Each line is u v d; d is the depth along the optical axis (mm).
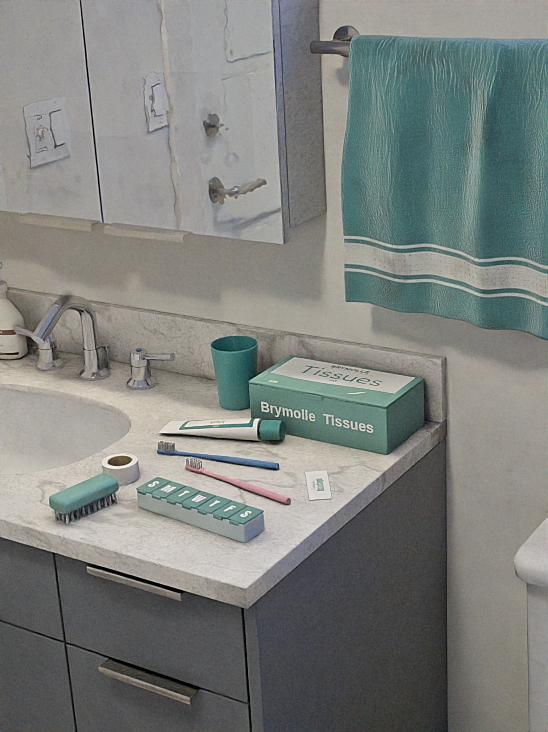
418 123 1734
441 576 2032
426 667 2035
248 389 2018
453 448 1969
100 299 2257
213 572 1564
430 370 1920
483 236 1720
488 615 2036
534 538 1750
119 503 1749
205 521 1660
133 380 2134
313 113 1874
